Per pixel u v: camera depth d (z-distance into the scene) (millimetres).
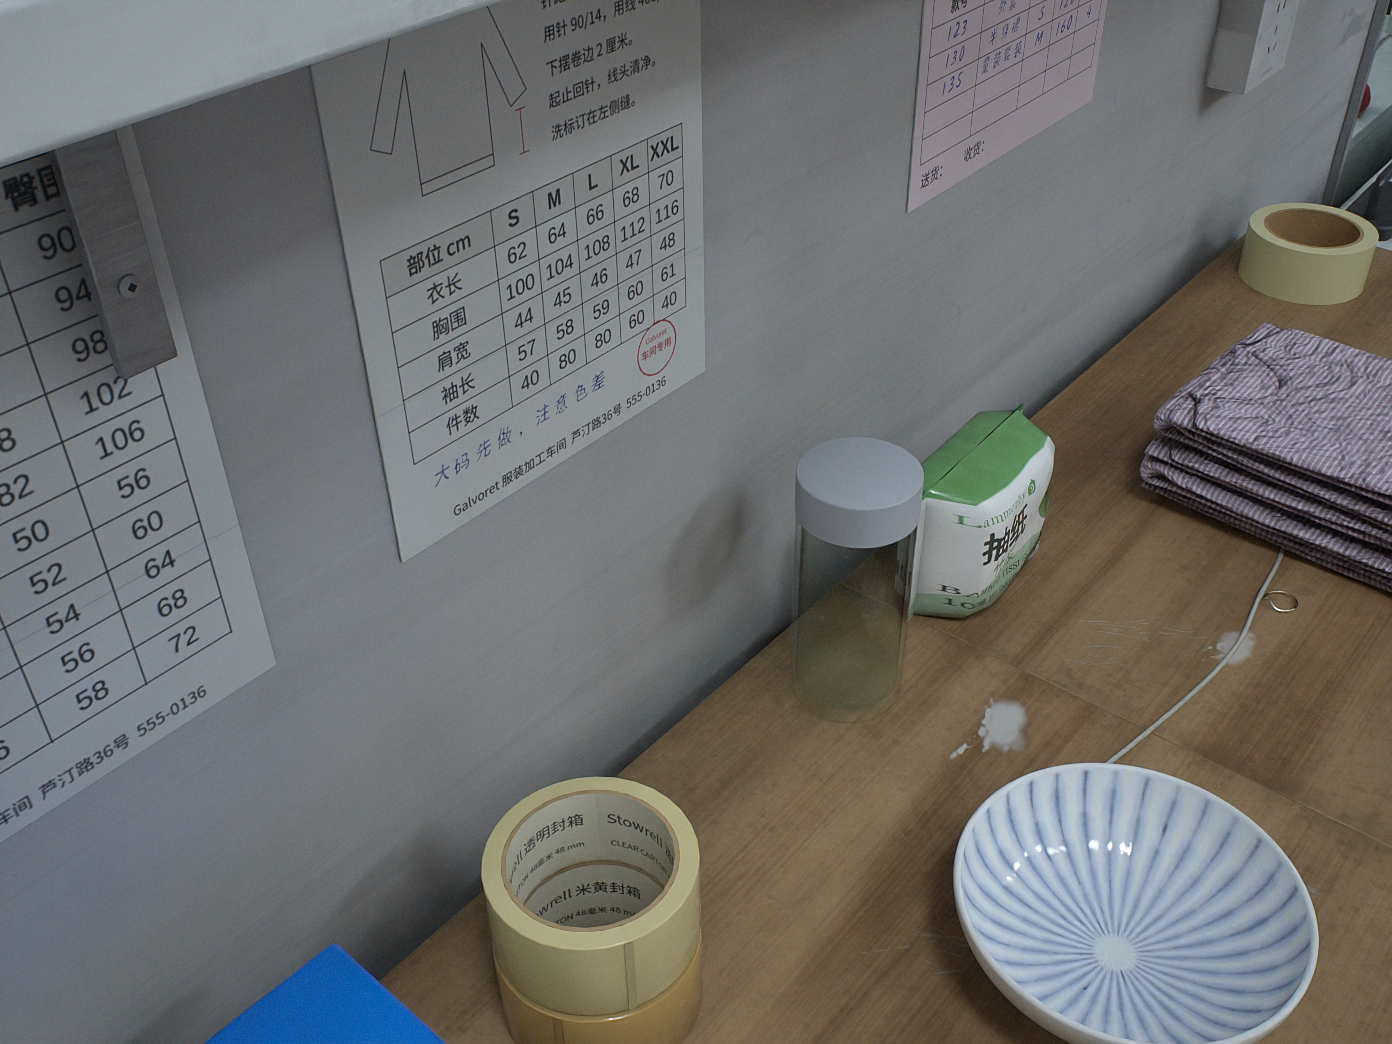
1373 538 893
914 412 963
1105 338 1205
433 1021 666
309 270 513
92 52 179
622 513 731
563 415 659
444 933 706
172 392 485
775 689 844
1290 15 1156
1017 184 953
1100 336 1194
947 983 678
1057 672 852
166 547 508
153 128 444
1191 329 1190
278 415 527
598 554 729
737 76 667
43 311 437
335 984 561
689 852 623
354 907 680
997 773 787
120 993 578
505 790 745
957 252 921
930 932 702
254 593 550
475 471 625
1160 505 988
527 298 609
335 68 487
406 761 668
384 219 530
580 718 776
